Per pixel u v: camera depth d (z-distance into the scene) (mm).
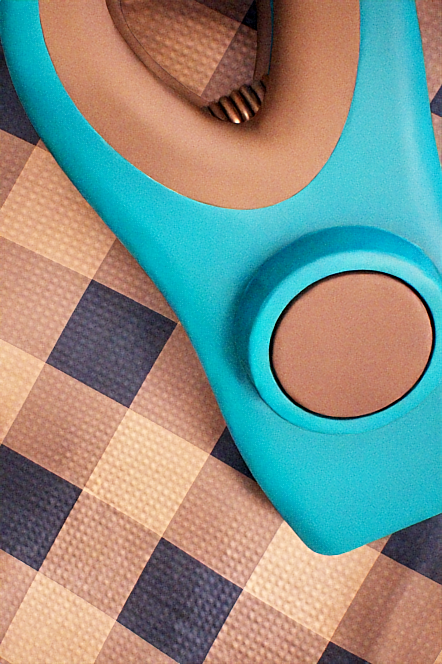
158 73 167
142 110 137
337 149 141
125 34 169
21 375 184
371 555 178
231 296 149
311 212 144
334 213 145
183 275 147
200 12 176
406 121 140
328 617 179
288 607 180
